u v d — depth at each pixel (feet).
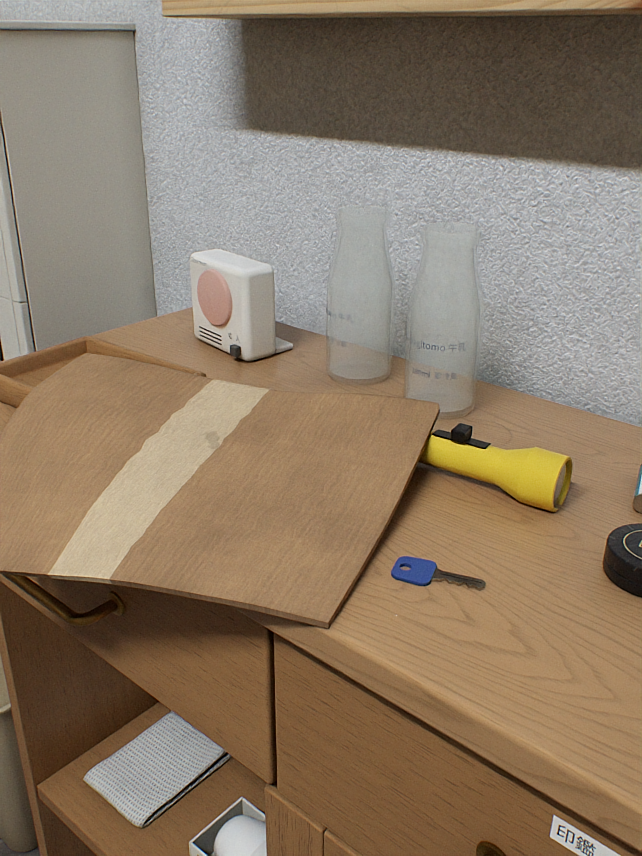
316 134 2.501
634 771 1.088
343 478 1.696
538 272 2.163
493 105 2.099
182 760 2.964
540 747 1.126
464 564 1.513
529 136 2.062
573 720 1.169
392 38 2.228
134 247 3.146
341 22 2.318
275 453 1.788
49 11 3.161
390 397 1.898
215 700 1.737
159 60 2.849
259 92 2.597
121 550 1.563
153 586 1.469
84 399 1.963
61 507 1.721
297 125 2.539
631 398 2.103
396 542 1.577
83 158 2.879
